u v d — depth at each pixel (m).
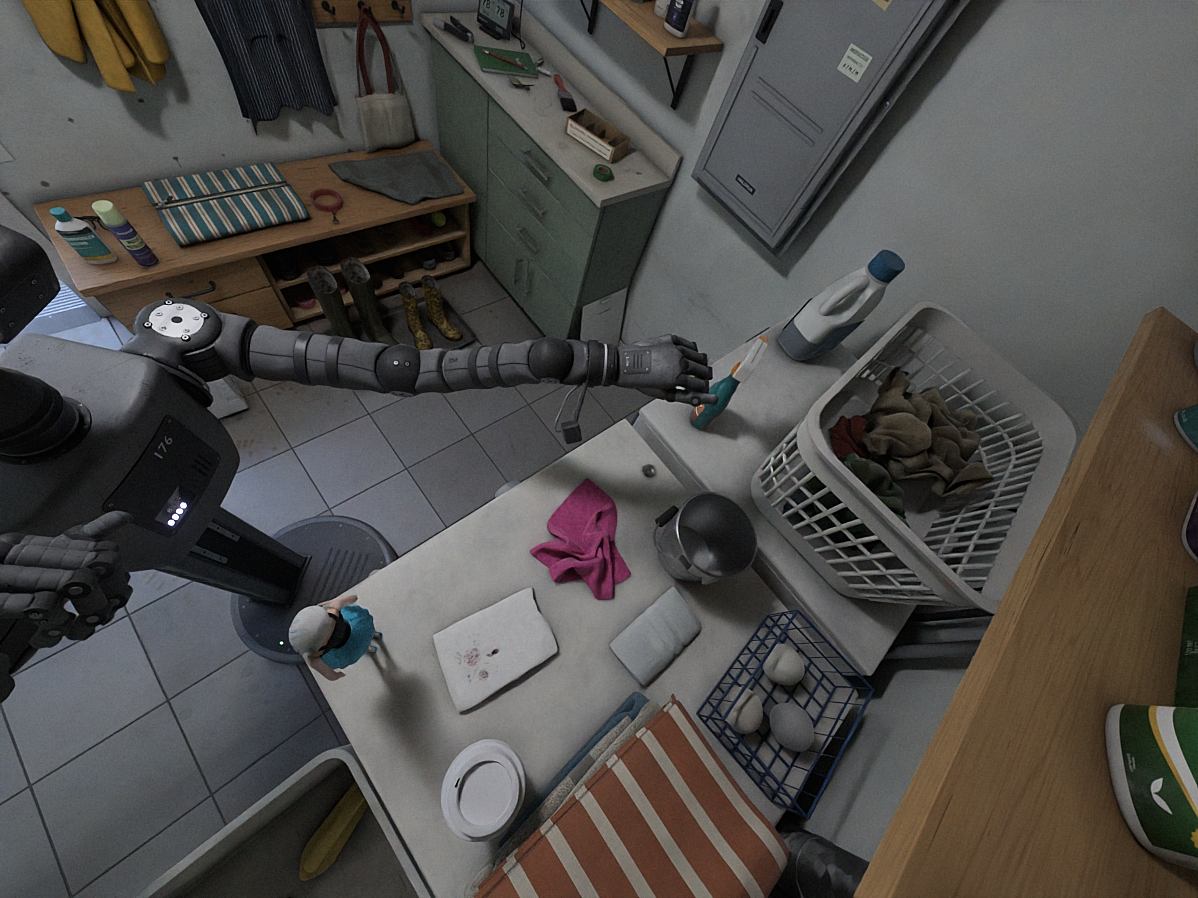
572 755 0.633
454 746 0.604
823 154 1.057
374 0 1.489
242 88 1.426
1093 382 0.982
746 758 0.645
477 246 2.200
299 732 1.311
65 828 1.116
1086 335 0.954
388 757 0.581
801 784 0.649
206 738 1.254
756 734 0.708
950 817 0.298
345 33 1.522
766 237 1.270
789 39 1.000
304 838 0.832
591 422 2.061
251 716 1.299
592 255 1.594
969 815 0.302
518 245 1.904
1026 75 0.842
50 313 1.665
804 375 1.123
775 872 0.510
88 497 0.439
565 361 0.568
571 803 0.501
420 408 1.876
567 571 0.744
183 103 1.405
